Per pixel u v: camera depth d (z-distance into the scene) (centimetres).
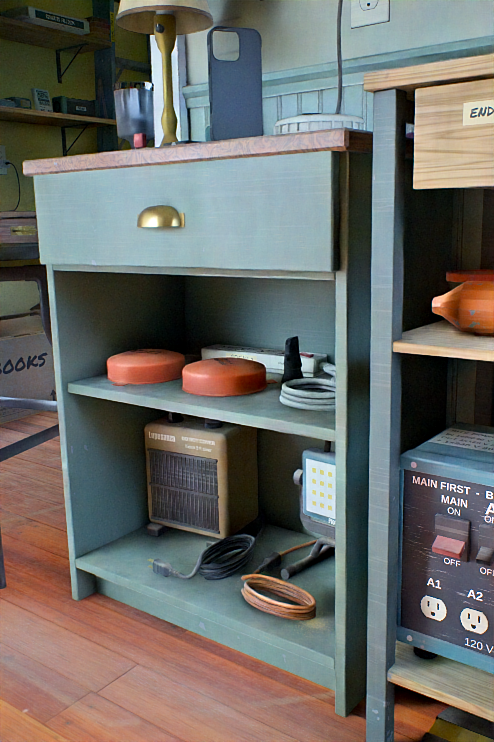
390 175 81.1
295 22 132.2
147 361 128.3
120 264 112.4
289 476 144.4
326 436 99.1
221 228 99.5
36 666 118.3
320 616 114.6
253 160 94.4
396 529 91.2
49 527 172.2
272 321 140.2
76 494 135.0
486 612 88.0
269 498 148.5
